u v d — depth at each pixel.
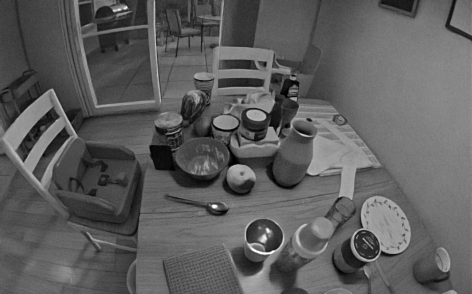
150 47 1.642
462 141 0.589
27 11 0.859
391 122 1.069
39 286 0.629
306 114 0.914
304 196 0.569
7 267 0.580
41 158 1.365
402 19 0.806
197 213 0.492
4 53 0.815
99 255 0.940
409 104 0.911
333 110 0.988
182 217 0.477
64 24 1.154
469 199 0.535
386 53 1.011
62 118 0.677
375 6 0.977
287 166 0.524
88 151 0.803
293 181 0.555
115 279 0.863
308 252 0.300
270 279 0.386
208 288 0.343
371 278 0.383
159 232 0.436
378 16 0.983
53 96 0.604
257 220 0.388
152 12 1.415
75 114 1.818
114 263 0.932
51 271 0.740
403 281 0.364
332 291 0.350
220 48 1.051
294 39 1.848
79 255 0.894
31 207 0.995
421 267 0.355
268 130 0.598
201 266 0.379
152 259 0.383
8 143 0.372
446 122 0.677
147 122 1.951
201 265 0.380
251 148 0.557
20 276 0.599
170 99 0.882
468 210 0.532
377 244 0.354
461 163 0.597
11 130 0.388
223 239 0.449
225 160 0.572
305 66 1.620
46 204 1.064
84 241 0.973
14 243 0.733
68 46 1.316
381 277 0.382
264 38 1.799
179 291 0.331
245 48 1.098
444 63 0.624
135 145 1.687
